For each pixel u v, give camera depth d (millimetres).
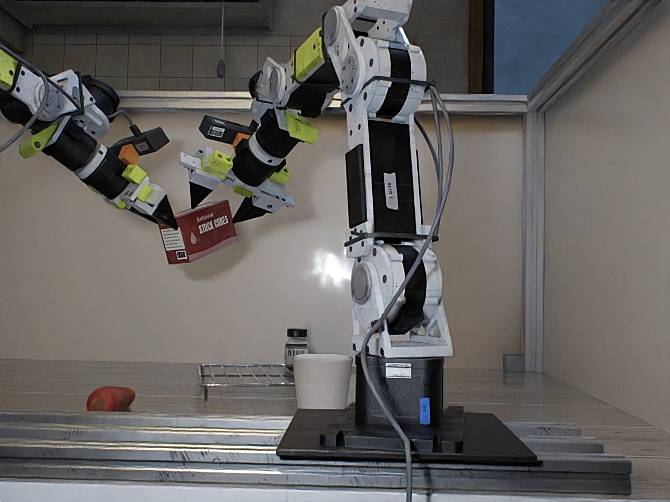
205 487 692
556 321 1583
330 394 1063
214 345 1758
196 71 2489
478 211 1751
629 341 1150
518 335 1736
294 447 691
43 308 1775
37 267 1780
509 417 1095
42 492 695
